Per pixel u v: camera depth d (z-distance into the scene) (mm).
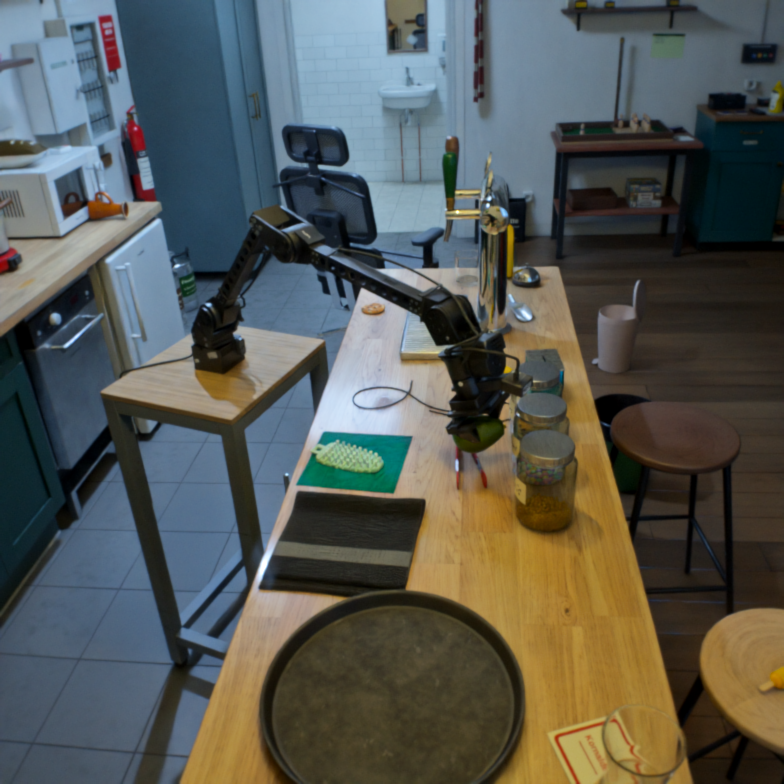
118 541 2800
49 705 2168
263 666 1075
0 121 3312
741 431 3246
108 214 3246
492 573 1215
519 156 5424
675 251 5119
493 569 1223
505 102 5262
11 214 3022
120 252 3094
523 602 1158
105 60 4026
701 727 2011
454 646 1084
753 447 3138
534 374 1477
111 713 2139
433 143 7138
